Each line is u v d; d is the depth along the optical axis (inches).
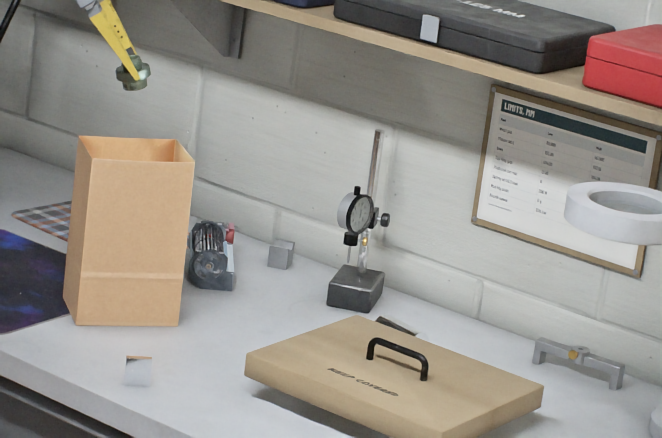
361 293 120.09
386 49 122.91
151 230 112.00
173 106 134.41
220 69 131.48
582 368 116.04
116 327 113.16
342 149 126.30
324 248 128.54
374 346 105.97
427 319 120.80
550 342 115.46
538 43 105.45
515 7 112.98
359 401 100.80
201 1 126.54
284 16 114.99
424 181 122.88
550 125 116.31
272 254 126.21
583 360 114.11
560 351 114.77
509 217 119.12
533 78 105.51
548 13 112.51
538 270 118.91
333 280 120.73
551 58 106.36
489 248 120.77
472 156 120.42
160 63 134.50
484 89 119.06
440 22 108.94
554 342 115.54
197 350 111.35
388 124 123.83
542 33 106.83
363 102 124.67
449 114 120.89
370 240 126.26
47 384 106.02
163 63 134.33
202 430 100.98
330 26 113.10
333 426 103.53
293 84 127.92
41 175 139.14
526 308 119.83
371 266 126.47
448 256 122.71
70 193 136.01
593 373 115.47
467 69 107.95
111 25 108.03
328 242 128.25
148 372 105.26
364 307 120.28
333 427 103.41
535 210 117.92
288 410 104.82
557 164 116.46
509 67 106.88
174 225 112.34
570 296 117.84
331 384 102.23
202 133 133.28
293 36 127.21
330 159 127.01
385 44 110.98
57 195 135.22
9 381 109.02
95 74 138.33
